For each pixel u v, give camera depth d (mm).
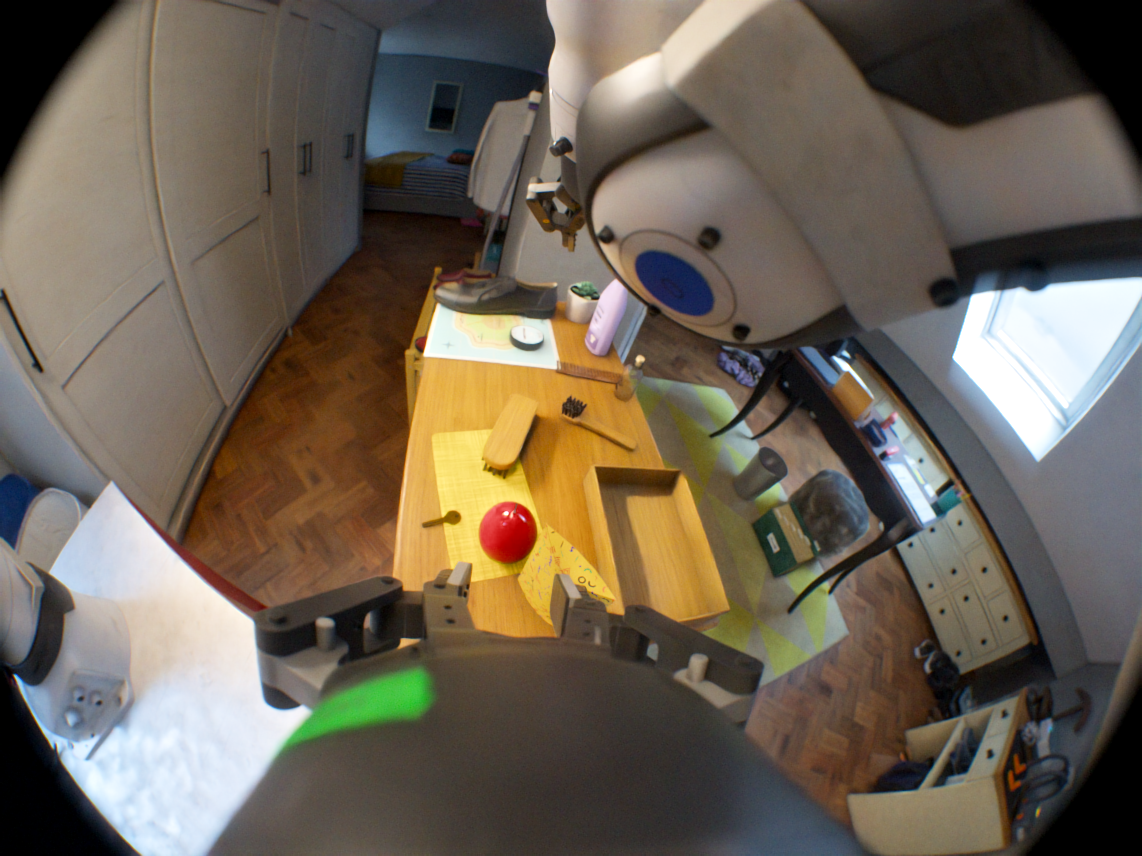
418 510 425
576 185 210
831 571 1240
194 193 614
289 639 54
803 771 835
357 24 1017
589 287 828
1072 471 581
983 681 1079
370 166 2999
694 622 407
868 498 1135
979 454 1384
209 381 1000
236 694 187
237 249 998
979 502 1343
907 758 817
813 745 926
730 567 1524
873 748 892
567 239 334
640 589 436
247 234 1038
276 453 1213
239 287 1090
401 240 2991
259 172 947
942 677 1109
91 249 273
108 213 289
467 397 590
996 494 1226
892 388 2179
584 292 822
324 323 1862
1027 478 955
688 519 518
